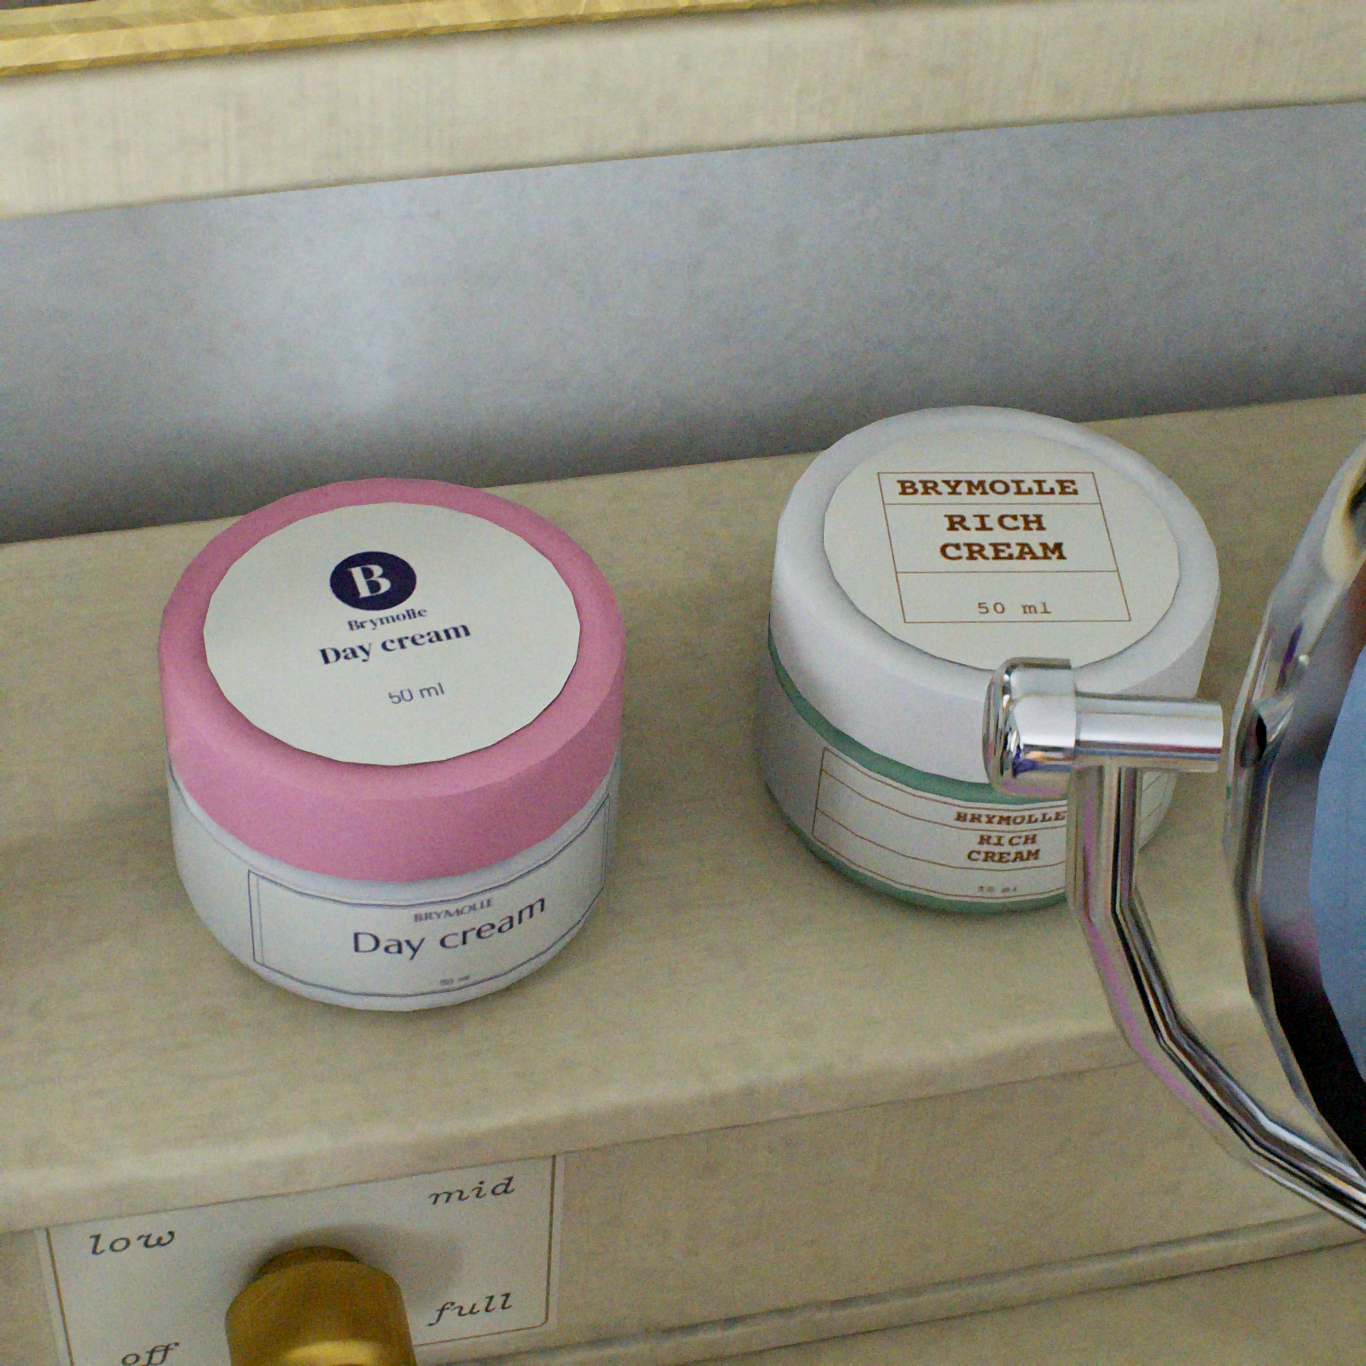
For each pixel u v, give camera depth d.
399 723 0.385
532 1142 0.404
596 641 0.397
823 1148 0.439
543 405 0.517
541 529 0.412
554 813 0.391
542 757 0.383
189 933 0.418
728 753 0.448
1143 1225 0.476
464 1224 0.431
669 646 0.464
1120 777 0.274
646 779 0.444
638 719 0.452
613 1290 0.454
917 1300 0.473
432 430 0.515
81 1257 0.416
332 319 0.493
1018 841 0.413
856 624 0.402
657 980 0.417
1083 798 0.277
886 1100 0.416
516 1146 0.404
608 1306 0.456
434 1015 0.411
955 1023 0.415
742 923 0.425
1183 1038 0.303
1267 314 0.541
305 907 0.392
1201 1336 0.480
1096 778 0.274
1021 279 0.521
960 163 0.500
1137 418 0.510
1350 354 0.553
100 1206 0.393
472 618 0.399
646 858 0.433
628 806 0.440
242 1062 0.403
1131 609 0.408
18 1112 0.395
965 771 0.403
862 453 0.428
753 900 0.428
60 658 0.454
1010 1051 0.415
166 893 0.423
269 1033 0.407
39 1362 0.434
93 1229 0.412
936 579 0.410
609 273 0.500
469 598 0.402
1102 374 0.542
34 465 0.500
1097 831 0.279
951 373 0.534
